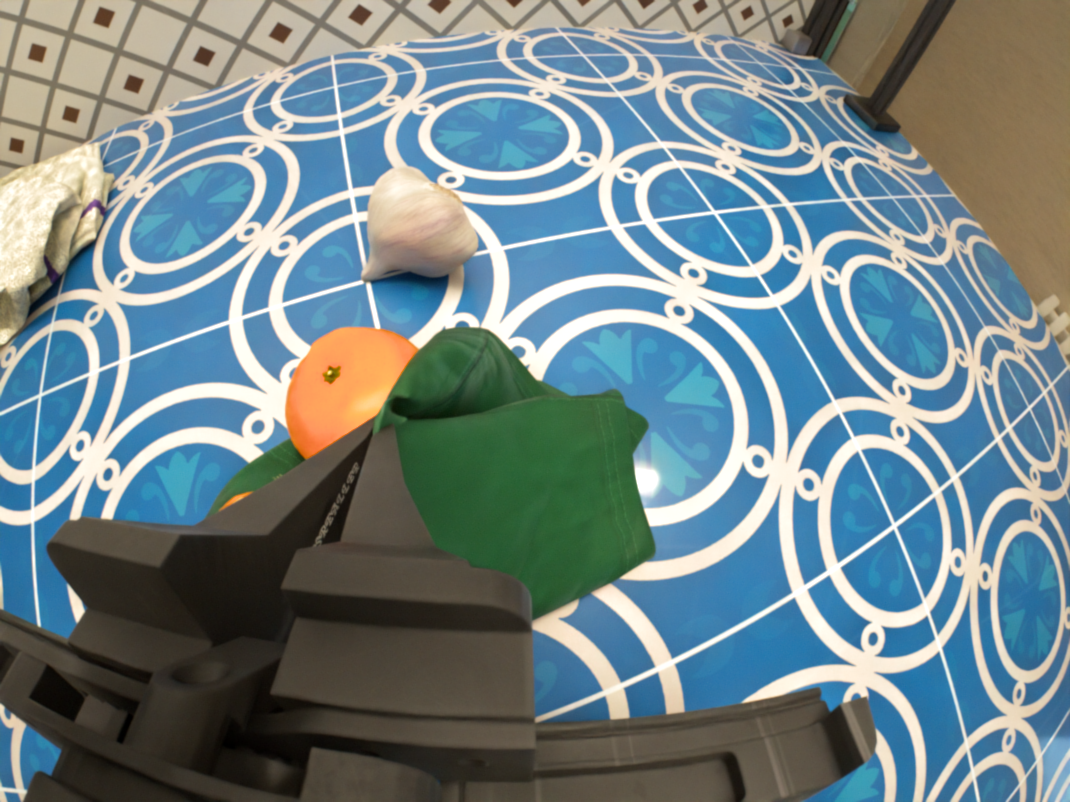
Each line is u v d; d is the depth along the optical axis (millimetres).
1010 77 812
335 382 177
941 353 285
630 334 256
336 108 325
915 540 221
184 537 51
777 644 193
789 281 290
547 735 57
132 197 271
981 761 160
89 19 209
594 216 293
